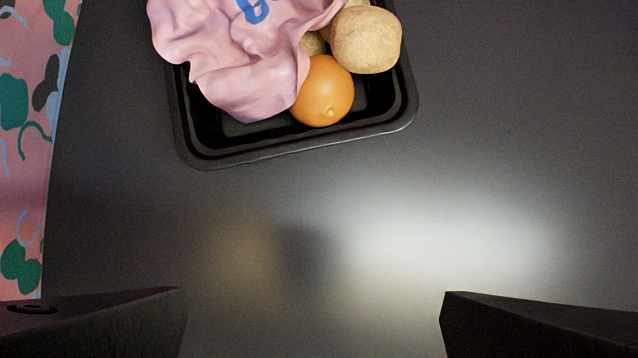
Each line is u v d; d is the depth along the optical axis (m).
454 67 0.399
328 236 0.388
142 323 0.092
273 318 0.383
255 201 0.390
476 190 0.392
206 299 0.384
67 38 0.389
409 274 0.386
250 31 0.341
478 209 0.390
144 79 0.397
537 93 0.398
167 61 0.342
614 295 0.385
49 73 0.369
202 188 0.391
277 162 0.393
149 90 0.397
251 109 0.338
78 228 0.388
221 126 0.393
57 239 0.387
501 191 0.392
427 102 0.397
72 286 0.384
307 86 0.325
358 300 0.385
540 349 0.066
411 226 0.389
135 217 0.389
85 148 0.393
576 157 0.394
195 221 0.389
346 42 0.313
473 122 0.396
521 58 0.400
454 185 0.392
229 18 0.342
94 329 0.069
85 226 0.388
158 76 0.398
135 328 0.088
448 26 0.402
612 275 0.386
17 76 0.320
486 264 0.387
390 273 0.386
